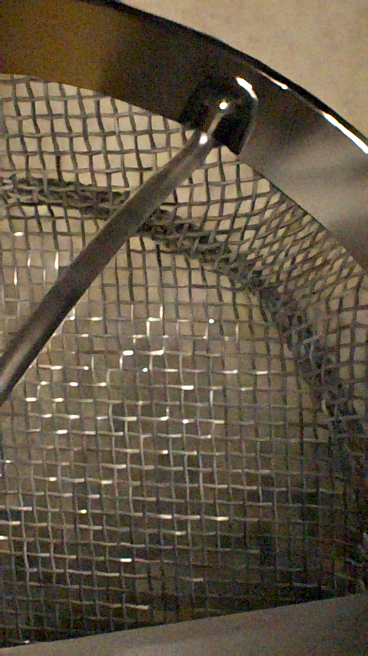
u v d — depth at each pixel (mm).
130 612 464
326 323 155
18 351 124
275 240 154
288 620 95
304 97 148
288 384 424
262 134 149
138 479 455
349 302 410
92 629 473
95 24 151
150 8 428
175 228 166
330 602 98
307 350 165
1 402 123
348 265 151
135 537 459
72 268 130
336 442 161
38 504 476
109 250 132
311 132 148
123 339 450
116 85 152
